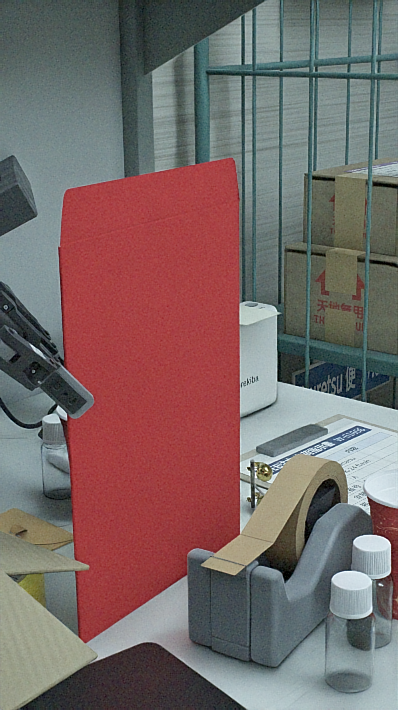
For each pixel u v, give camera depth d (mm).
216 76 1667
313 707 802
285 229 1874
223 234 952
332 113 1919
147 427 907
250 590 837
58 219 1444
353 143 1986
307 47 1829
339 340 1565
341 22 1890
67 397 806
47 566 794
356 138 1991
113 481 882
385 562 856
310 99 1454
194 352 945
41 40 1369
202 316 946
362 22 1939
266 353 1373
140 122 1488
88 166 1468
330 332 1571
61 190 1439
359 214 1530
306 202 1586
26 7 1342
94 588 884
